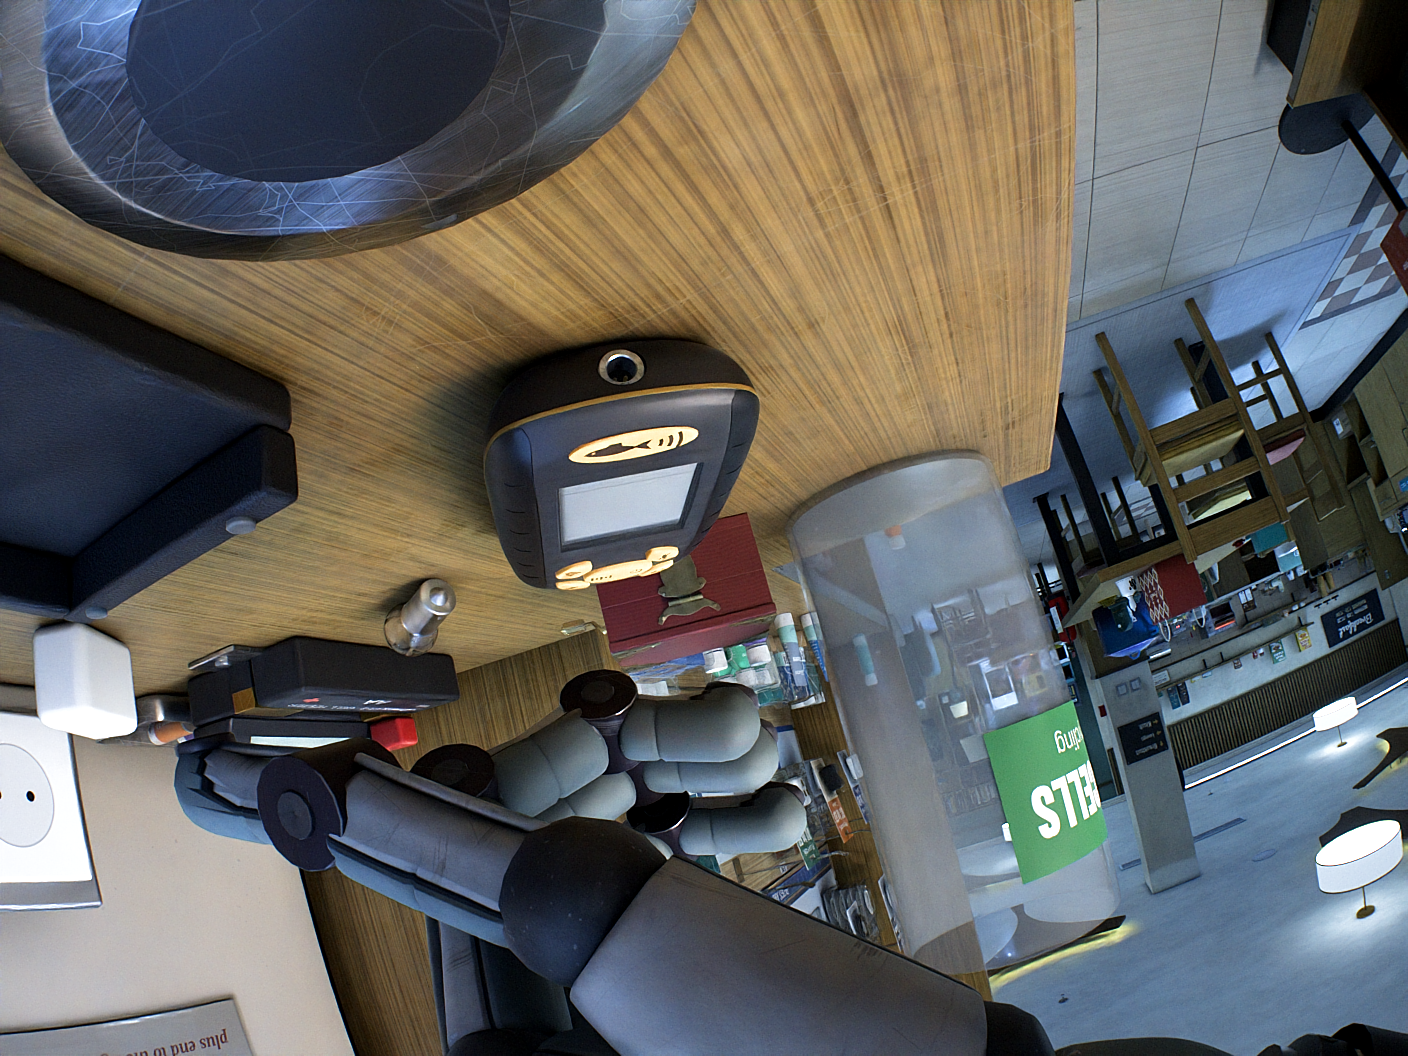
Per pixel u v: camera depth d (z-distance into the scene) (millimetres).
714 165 138
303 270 131
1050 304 222
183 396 133
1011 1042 75
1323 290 2618
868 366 234
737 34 109
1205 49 1256
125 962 341
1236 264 2256
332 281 137
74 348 108
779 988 77
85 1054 274
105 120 72
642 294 172
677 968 79
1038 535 5859
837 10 108
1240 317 2695
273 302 136
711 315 187
